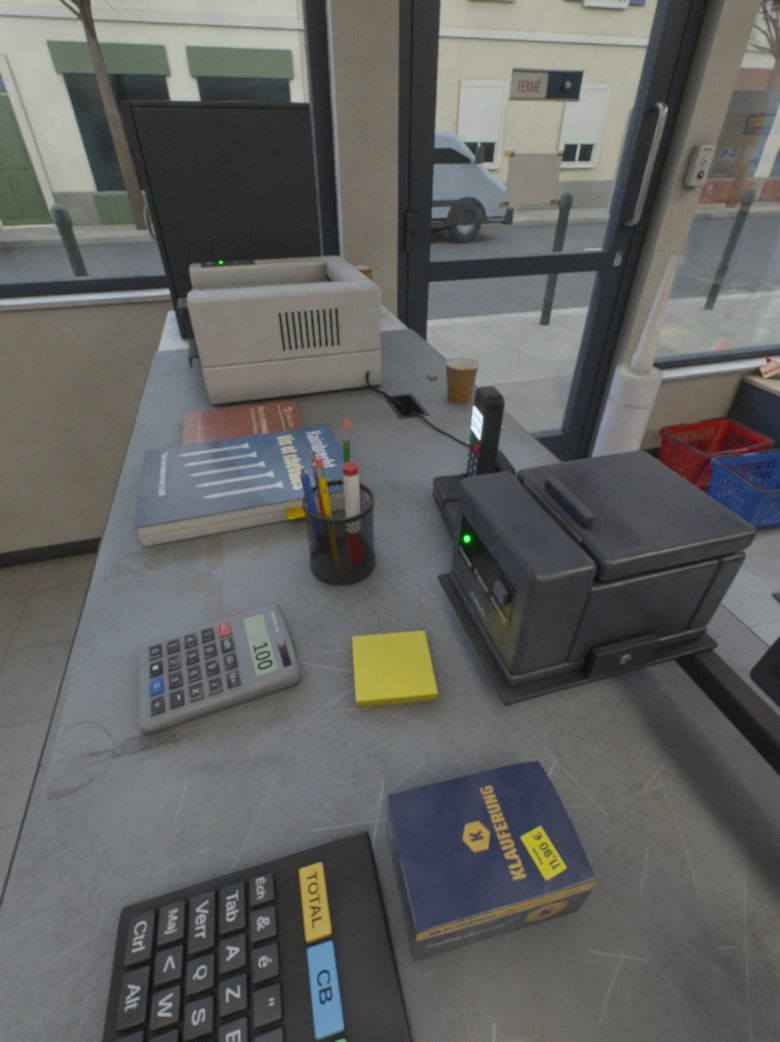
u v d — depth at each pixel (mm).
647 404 550
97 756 423
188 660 481
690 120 1735
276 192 1213
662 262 2014
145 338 1654
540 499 404
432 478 778
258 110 1116
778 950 319
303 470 525
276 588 584
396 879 341
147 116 1072
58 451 1787
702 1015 295
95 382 1689
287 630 509
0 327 1526
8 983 308
